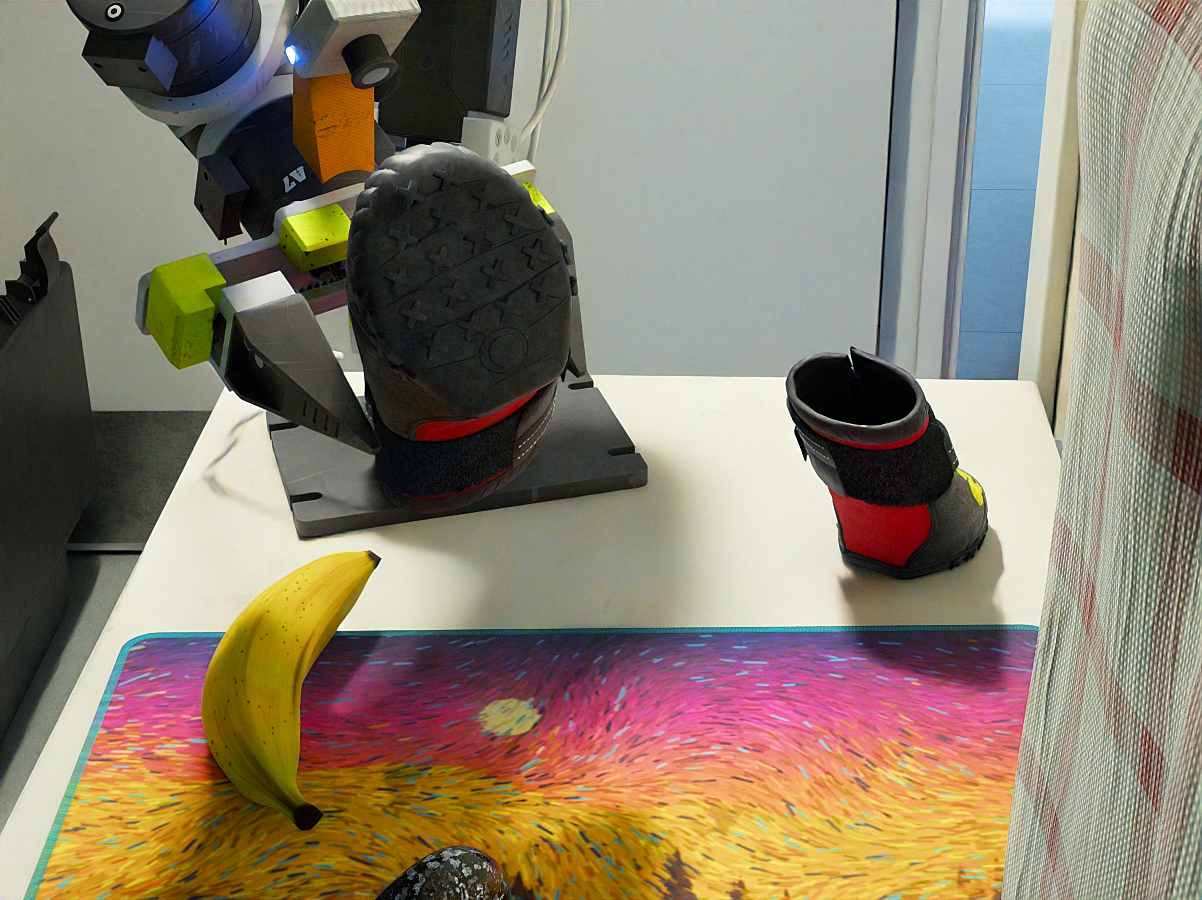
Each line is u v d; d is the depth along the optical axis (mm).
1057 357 1111
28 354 1961
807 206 2165
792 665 853
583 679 846
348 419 655
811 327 2234
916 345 2292
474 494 709
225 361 684
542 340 617
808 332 2237
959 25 2099
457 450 667
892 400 879
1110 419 305
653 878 732
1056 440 1096
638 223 2177
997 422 1061
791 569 931
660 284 2212
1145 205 264
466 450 667
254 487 1006
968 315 2992
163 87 677
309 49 676
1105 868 304
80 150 2146
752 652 863
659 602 907
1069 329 1087
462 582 923
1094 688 313
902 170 2191
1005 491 995
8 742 2063
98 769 793
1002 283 3098
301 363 657
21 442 1943
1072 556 337
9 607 1912
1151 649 273
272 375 664
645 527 967
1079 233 1062
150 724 820
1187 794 221
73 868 740
